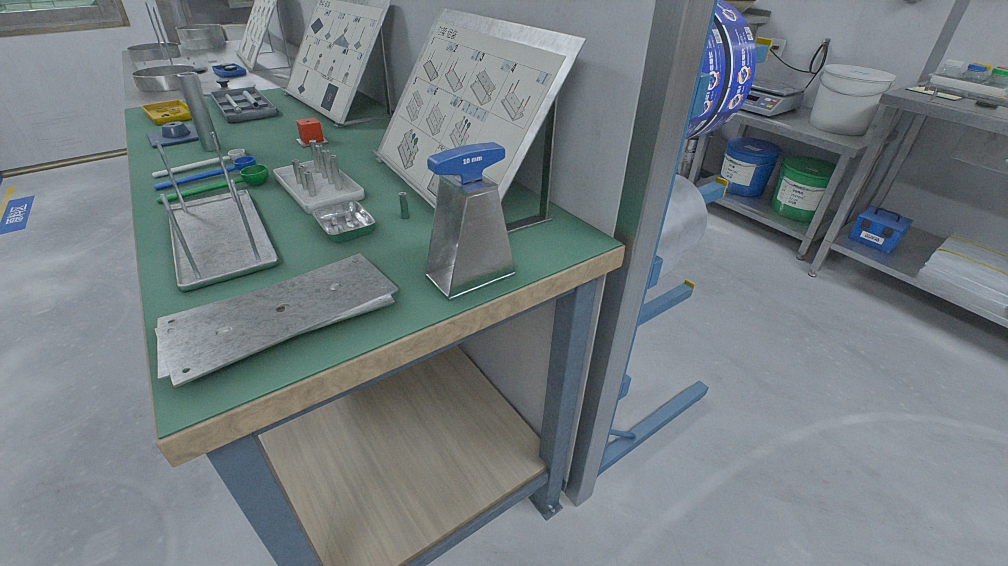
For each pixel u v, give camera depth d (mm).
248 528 1166
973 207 2022
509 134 710
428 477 1068
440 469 1085
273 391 486
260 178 881
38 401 1459
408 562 932
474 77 805
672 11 564
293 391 496
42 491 1215
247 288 626
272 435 1145
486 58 790
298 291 582
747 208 2470
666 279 2130
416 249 718
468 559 1125
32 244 2233
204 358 483
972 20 1823
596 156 755
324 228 721
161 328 518
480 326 631
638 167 690
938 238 2123
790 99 2274
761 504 1256
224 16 6018
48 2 3002
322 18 1346
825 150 2453
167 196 824
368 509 1001
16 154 2882
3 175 2882
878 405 1548
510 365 1284
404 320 582
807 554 1147
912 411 1528
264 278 646
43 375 1550
